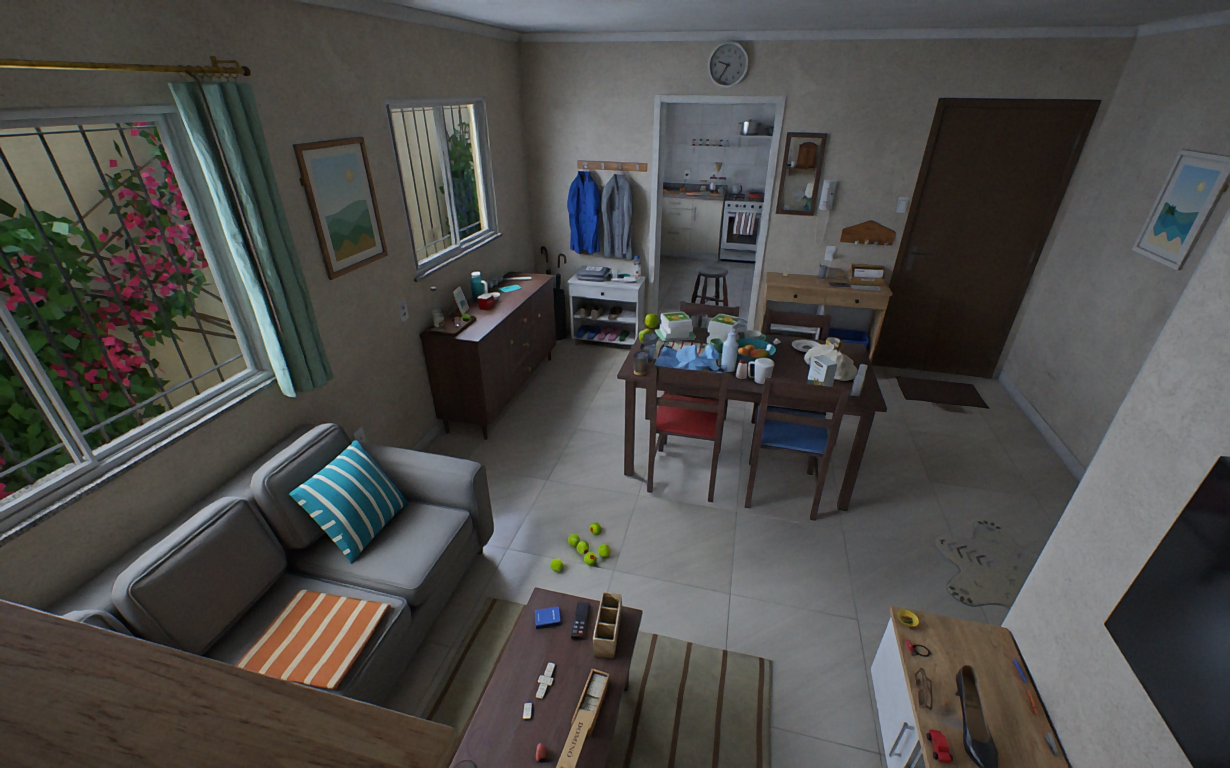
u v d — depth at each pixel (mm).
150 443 1937
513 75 4286
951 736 1606
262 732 348
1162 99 3135
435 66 3280
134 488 1891
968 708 1633
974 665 1805
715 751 2017
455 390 3606
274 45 2208
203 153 1889
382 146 2910
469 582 2700
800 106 4044
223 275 2177
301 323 2319
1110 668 1445
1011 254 4176
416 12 2986
